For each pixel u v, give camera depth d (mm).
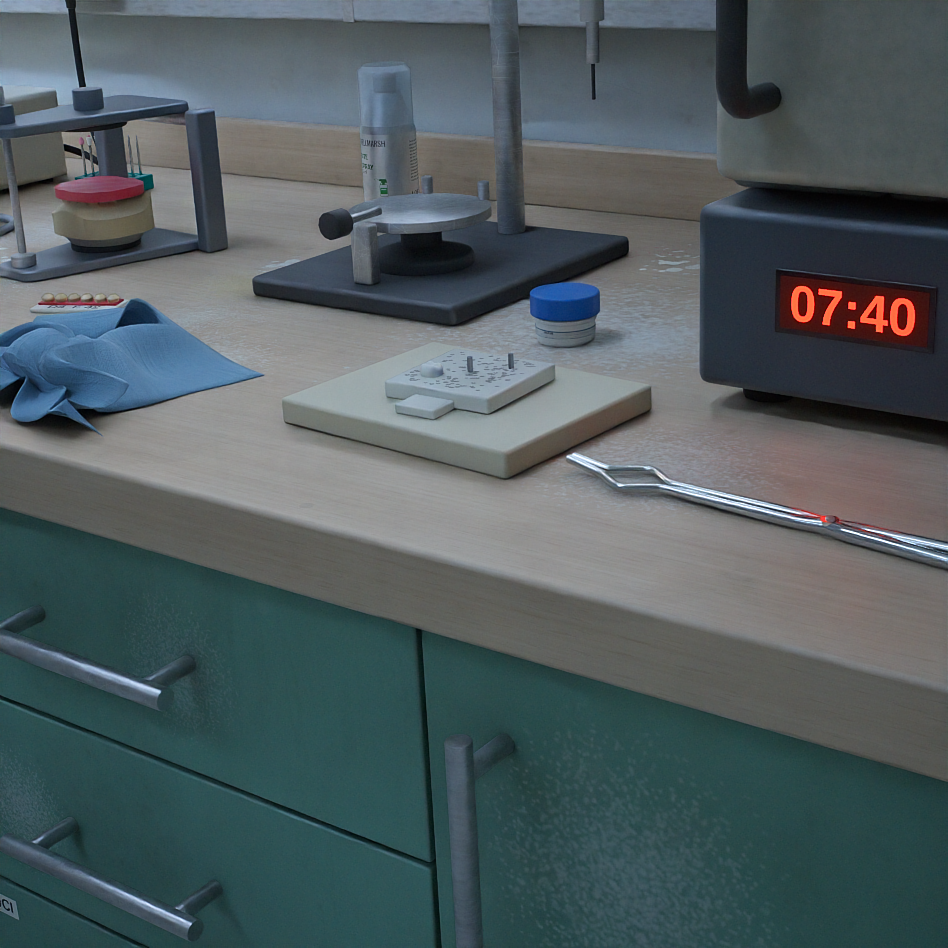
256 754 829
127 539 803
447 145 1365
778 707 604
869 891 631
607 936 722
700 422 823
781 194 823
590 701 684
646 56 1252
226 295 1105
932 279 749
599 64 1279
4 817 995
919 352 764
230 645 813
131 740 890
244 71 1500
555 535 697
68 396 881
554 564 669
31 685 931
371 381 865
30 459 829
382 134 1272
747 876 664
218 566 768
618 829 698
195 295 1108
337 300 1053
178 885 907
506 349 957
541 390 838
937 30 708
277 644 792
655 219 1264
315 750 800
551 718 701
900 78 725
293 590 743
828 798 628
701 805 667
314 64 1449
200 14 1446
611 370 910
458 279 1060
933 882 612
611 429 819
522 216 1175
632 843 696
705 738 654
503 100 1142
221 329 1025
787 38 750
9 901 1023
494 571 667
